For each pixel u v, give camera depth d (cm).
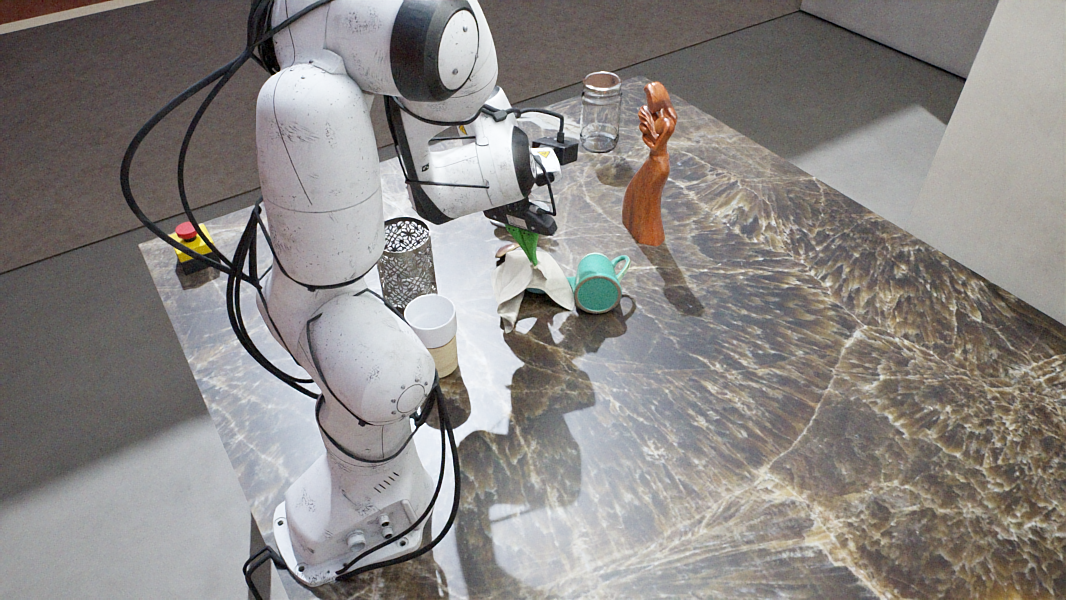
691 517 102.2
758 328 128.6
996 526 100.3
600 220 152.0
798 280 137.6
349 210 67.0
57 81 380.5
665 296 135.0
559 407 116.6
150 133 340.1
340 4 62.7
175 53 402.3
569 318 131.2
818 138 328.7
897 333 127.2
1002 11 122.7
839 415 114.6
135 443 213.2
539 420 114.8
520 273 132.7
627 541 99.7
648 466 108.4
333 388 75.3
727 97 357.4
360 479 91.9
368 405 73.5
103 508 197.7
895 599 93.2
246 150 327.7
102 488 202.3
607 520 102.1
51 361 237.3
